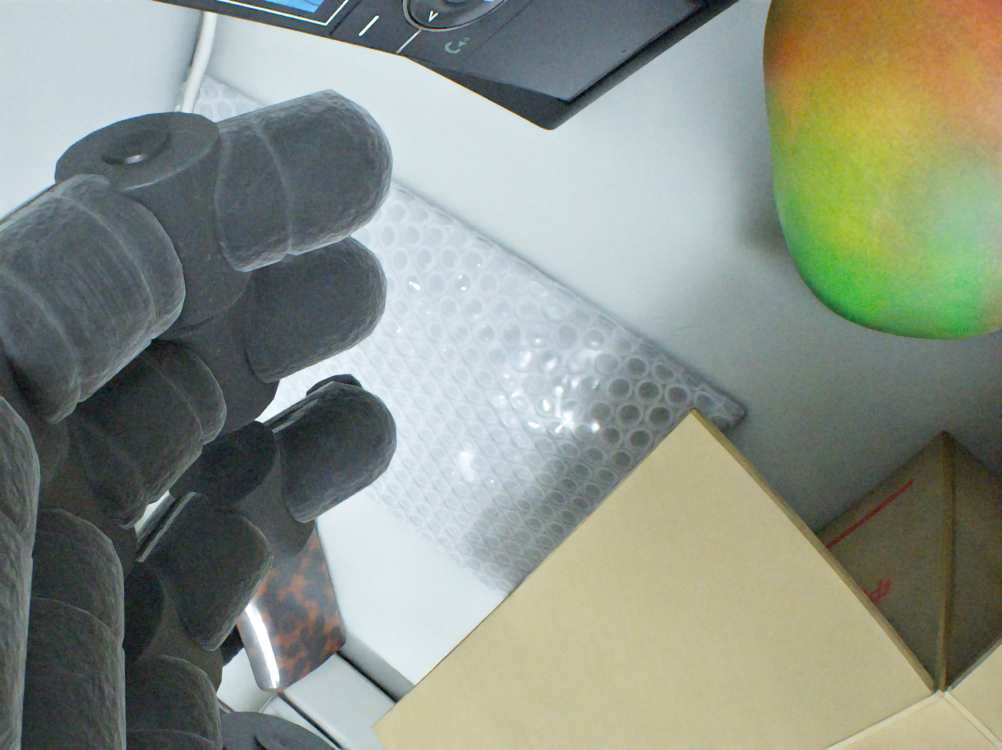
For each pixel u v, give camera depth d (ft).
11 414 0.171
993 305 0.470
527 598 0.863
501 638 0.922
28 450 0.172
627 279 0.892
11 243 0.185
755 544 0.603
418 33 0.558
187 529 0.303
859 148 0.467
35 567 0.212
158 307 0.212
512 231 0.953
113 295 0.195
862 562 0.738
